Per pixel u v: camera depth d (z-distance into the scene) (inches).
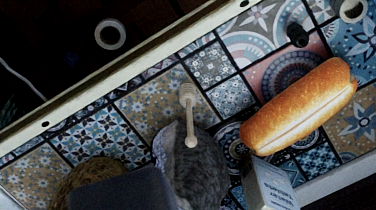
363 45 19.88
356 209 22.34
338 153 22.90
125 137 21.86
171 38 18.85
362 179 23.68
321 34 19.58
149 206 3.89
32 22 30.68
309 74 19.26
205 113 21.35
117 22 30.43
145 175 4.03
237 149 22.50
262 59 20.08
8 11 30.22
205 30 18.58
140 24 31.10
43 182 23.07
